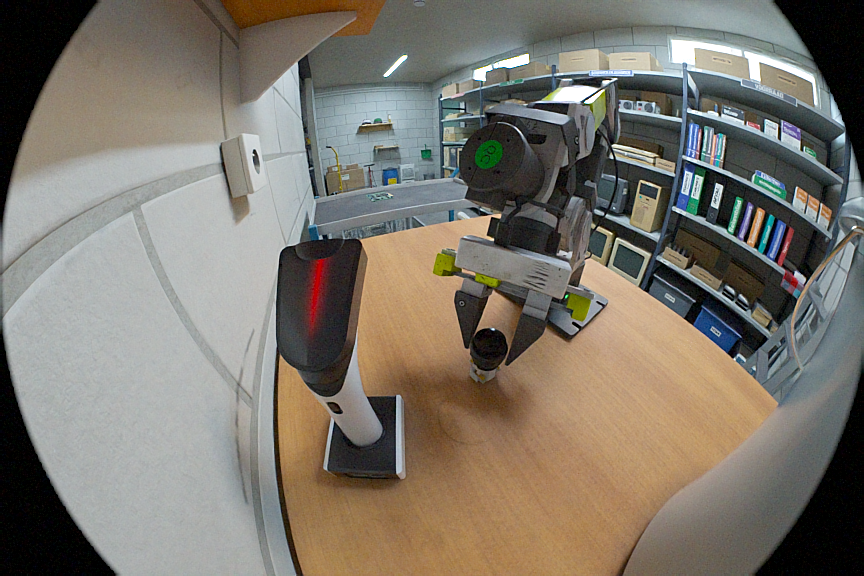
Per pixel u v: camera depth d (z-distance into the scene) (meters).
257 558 0.061
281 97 0.605
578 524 0.109
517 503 0.138
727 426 0.115
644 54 0.785
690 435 0.135
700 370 0.199
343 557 0.096
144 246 0.085
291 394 0.232
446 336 0.314
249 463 0.132
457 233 0.606
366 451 0.165
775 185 0.347
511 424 0.205
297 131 1.013
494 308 0.358
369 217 0.741
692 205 0.963
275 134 0.527
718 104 0.573
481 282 0.231
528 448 0.181
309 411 0.217
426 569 0.094
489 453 0.182
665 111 0.997
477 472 0.167
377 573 0.088
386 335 0.318
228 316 0.198
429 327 0.329
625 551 0.070
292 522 0.114
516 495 0.144
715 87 0.527
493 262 0.184
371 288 0.413
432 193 1.027
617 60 1.000
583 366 0.253
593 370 0.246
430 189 1.100
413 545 0.112
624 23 0.908
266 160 0.436
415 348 0.298
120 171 0.053
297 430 0.195
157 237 0.100
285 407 0.217
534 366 0.263
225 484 0.089
